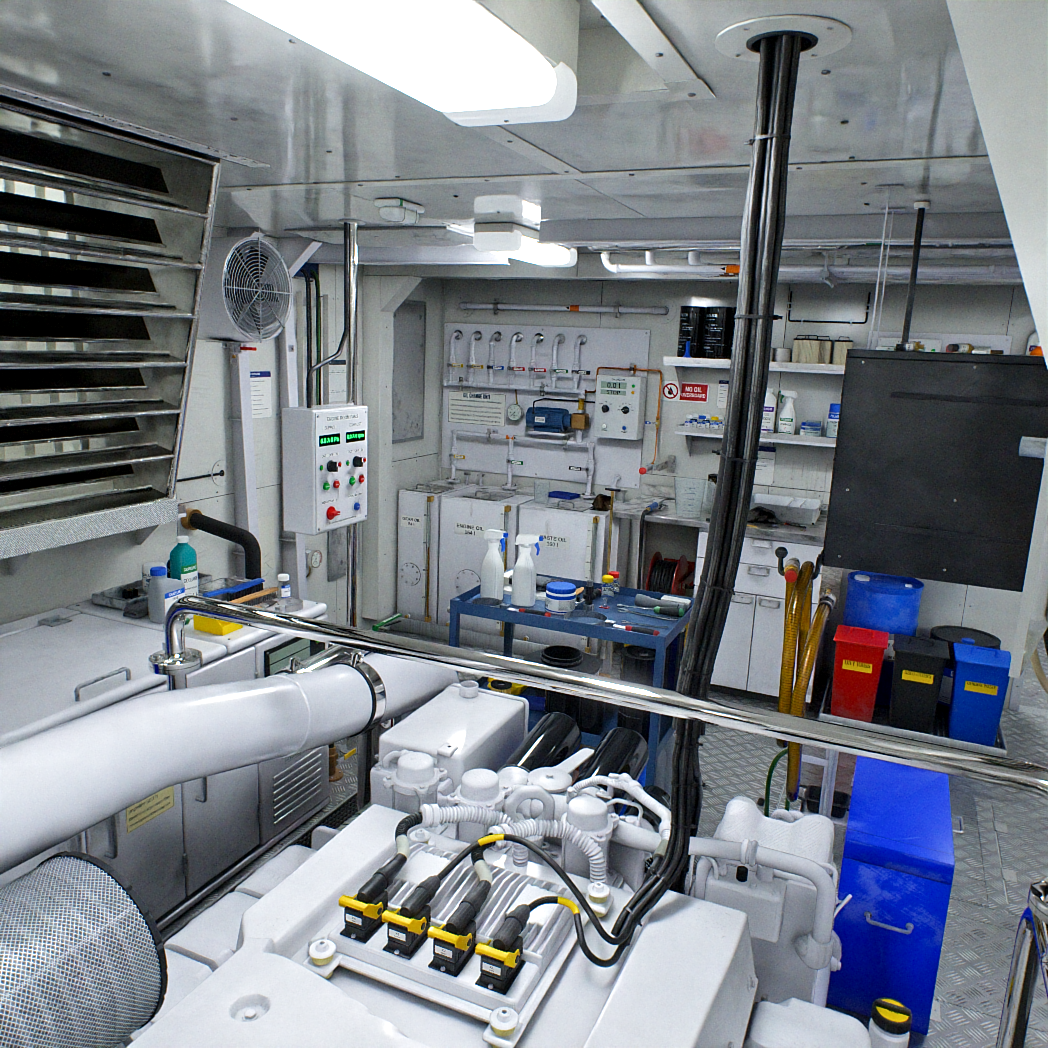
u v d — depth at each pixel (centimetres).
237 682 192.4
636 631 275.9
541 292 520.8
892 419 212.9
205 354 371.1
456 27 104.6
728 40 121.3
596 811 176.9
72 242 201.1
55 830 140.7
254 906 154.5
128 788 154.5
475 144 194.3
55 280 209.5
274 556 429.1
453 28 104.3
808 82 140.0
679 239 291.1
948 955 265.2
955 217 257.5
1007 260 345.6
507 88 124.7
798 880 178.1
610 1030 130.0
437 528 518.3
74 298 206.7
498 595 304.7
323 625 176.5
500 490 538.7
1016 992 155.5
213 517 387.5
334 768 355.0
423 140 192.6
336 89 155.3
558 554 488.9
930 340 430.9
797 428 474.5
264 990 131.9
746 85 142.9
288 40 130.3
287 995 131.0
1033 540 44.4
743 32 118.0
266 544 422.4
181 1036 122.5
